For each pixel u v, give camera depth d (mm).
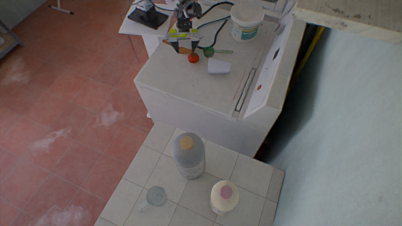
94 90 2152
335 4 423
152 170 884
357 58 573
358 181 374
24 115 2019
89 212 1610
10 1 2504
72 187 1699
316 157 608
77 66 2306
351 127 469
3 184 1714
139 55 2377
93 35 2537
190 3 1007
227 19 1283
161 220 794
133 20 1252
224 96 1016
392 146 322
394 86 370
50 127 1956
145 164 896
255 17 1080
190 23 959
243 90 1085
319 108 744
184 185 854
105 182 1716
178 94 1024
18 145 1874
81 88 2165
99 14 2723
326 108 673
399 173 290
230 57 1136
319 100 778
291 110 1265
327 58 879
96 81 2207
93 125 1963
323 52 988
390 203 287
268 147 1676
